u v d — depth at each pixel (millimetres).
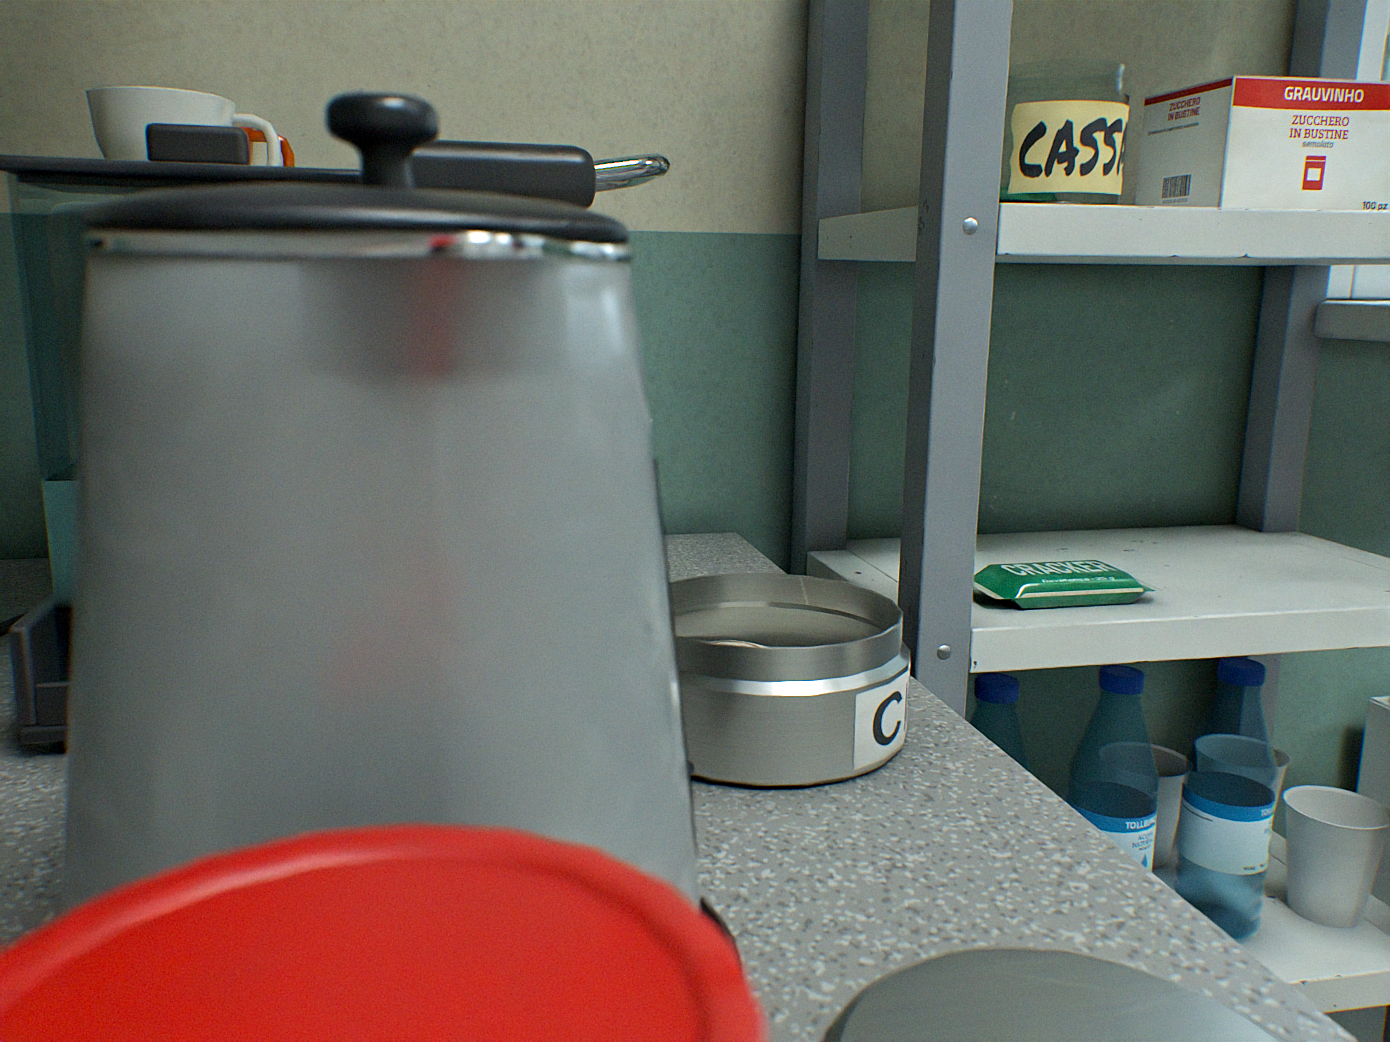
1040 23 940
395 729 222
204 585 220
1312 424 1074
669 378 930
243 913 169
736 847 426
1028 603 773
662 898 170
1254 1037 307
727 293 927
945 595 721
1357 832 892
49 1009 147
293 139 833
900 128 931
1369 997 867
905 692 503
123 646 230
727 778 474
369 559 217
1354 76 959
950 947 365
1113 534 1012
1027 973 332
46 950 156
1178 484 1056
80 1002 148
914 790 476
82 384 241
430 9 836
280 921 167
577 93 870
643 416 268
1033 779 489
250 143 648
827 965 355
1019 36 938
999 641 737
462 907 171
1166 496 1056
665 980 154
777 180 917
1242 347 1042
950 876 408
